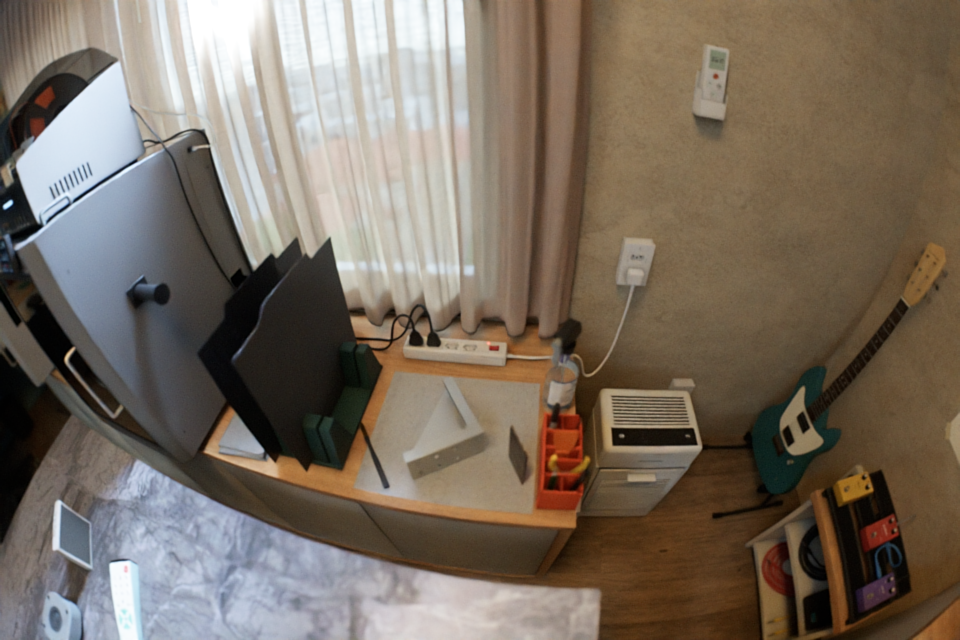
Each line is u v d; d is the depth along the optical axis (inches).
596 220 32.75
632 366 43.74
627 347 41.88
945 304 17.78
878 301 29.57
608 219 32.47
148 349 23.21
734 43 20.29
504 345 37.00
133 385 21.45
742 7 18.15
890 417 24.96
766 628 24.89
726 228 30.53
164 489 19.74
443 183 30.77
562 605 15.31
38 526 13.45
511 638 14.11
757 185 27.18
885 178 21.86
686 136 26.26
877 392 28.19
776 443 38.89
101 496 17.94
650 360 42.68
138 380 22.00
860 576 15.69
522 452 24.64
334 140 27.11
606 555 40.07
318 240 34.68
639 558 38.98
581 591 15.80
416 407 33.42
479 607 15.58
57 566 11.70
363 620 14.87
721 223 30.34
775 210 28.11
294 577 16.46
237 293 22.94
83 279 16.82
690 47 21.61
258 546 17.70
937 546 10.71
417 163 27.54
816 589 22.21
